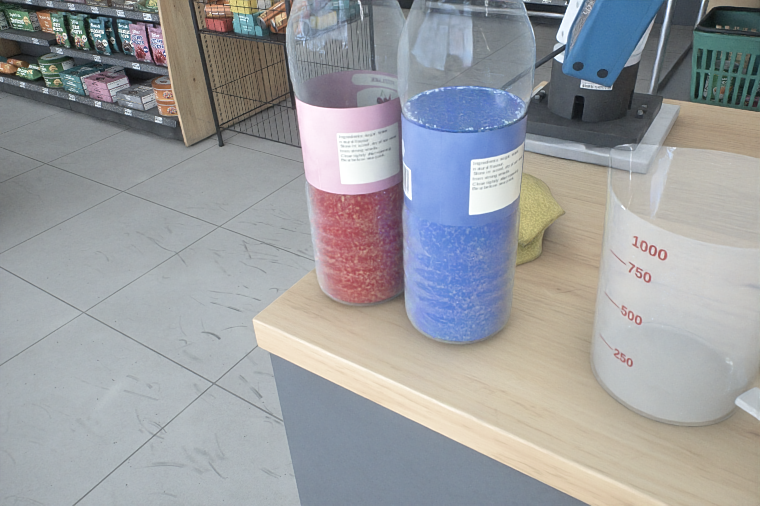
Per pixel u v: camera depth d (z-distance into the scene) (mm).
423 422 405
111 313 1921
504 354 418
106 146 3054
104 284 2055
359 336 441
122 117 3226
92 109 3355
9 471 1437
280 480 1378
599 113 669
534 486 376
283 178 2654
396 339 437
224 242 2239
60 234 2348
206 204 2491
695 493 324
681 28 4320
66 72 3319
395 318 456
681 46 3964
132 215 2445
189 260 2151
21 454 1477
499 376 401
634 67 652
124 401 1604
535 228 496
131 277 2081
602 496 343
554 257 512
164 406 1583
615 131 650
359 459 483
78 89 3299
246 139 3038
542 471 361
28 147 3095
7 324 1901
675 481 330
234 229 2313
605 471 338
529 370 405
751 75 1675
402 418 420
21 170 2864
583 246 523
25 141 3165
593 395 384
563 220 560
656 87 1786
